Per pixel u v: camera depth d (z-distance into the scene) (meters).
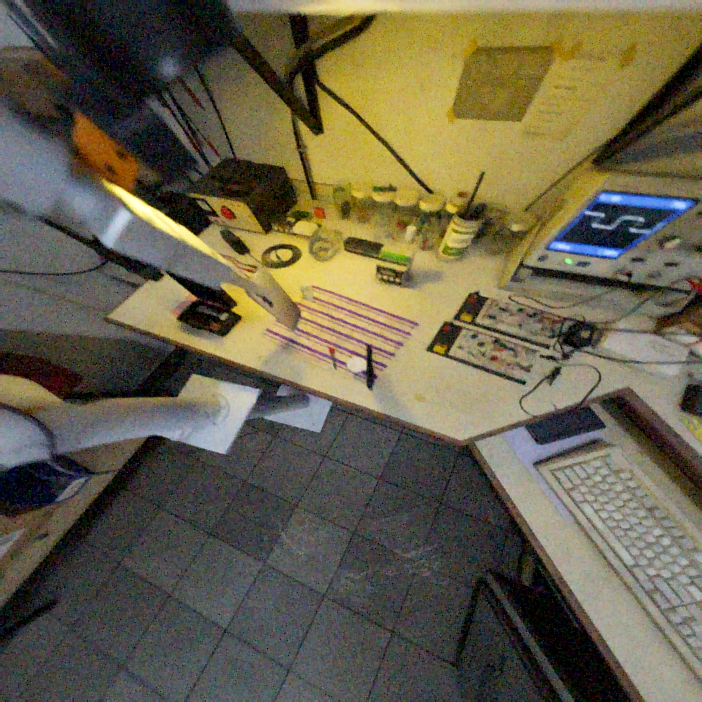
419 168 0.443
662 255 0.318
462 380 0.370
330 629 0.777
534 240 0.382
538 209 0.445
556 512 0.361
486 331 0.403
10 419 0.192
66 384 0.610
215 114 0.472
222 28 0.129
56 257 0.685
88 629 0.817
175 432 0.420
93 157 0.119
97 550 0.913
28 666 0.789
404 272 0.393
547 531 0.352
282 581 0.837
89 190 0.121
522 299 0.425
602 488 0.345
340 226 0.539
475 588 0.796
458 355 0.375
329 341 0.410
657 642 0.299
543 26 0.252
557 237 0.335
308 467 0.986
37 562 0.712
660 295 0.374
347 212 0.535
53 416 0.213
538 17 0.248
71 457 0.829
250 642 0.777
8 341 0.682
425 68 0.312
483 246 0.484
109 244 0.126
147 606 0.833
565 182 0.387
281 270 0.494
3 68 0.383
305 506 0.928
